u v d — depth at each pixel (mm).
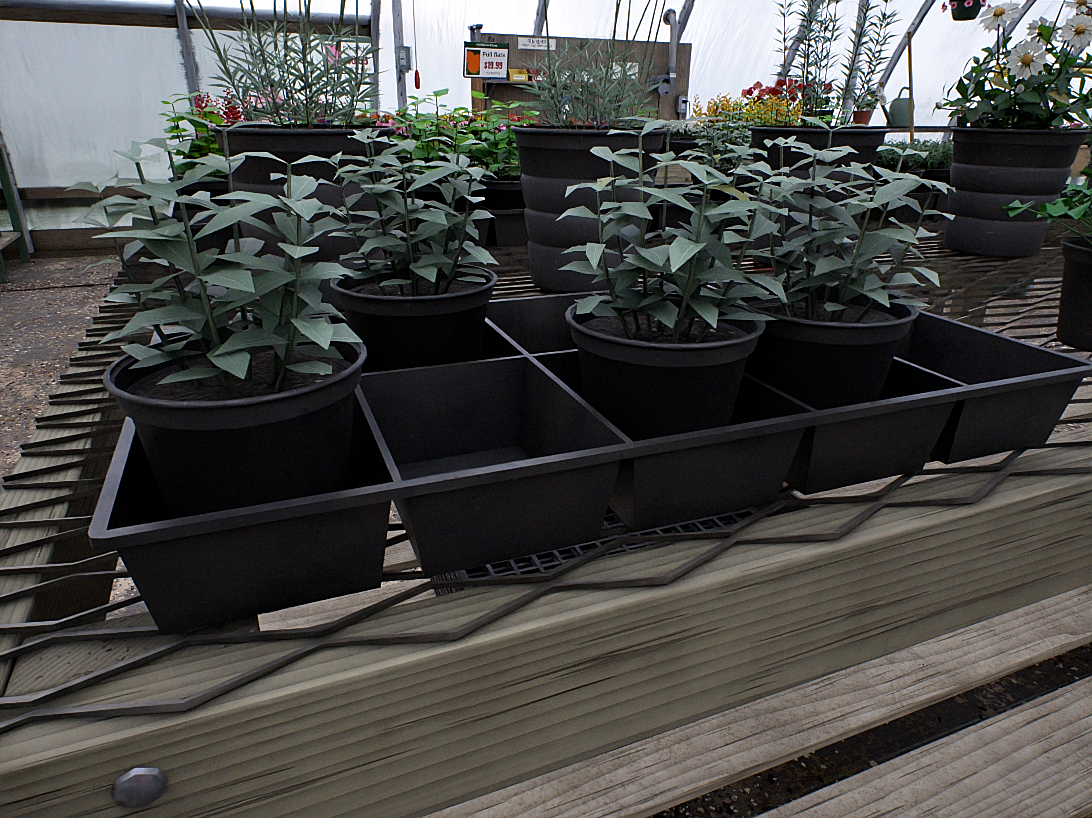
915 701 1006
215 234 929
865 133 881
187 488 299
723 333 404
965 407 419
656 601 331
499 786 334
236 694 271
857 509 402
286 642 298
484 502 320
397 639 296
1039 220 1041
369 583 318
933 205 1400
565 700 331
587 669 329
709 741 938
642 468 346
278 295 322
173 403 272
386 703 292
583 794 864
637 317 404
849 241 461
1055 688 1368
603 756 914
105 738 252
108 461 513
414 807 318
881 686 1031
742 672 374
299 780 288
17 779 243
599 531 356
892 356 417
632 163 357
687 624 345
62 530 379
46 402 2599
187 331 338
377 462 329
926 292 4286
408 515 319
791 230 429
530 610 319
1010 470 448
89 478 452
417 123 1025
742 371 385
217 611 296
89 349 640
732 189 360
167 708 260
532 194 799
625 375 366
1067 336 663
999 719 978
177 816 272
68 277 4426
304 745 283
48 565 337
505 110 5549
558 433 403
